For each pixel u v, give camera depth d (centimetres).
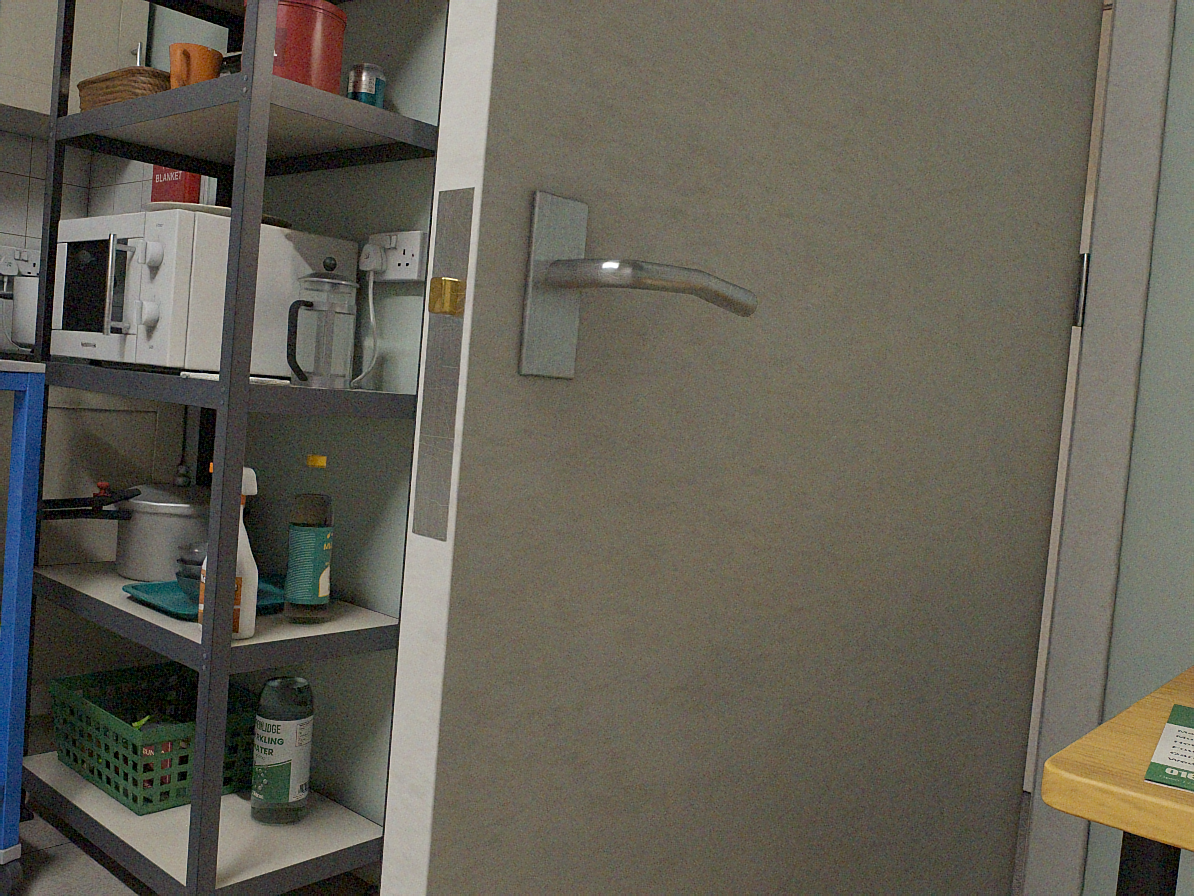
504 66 58.2
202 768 159.5
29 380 171.8
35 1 235.8
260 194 157.6
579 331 64.0
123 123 181.7
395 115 174.9
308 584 177.4
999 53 99.2
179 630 168.3
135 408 233.6
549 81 60.5
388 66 198.4
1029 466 112.3
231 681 228.9
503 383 60.2
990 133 99.3
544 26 59.9
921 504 96.2
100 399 227.6
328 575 180.4
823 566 85.5
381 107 189.2
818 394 82.8
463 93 59.2
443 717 59.3
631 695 70.4
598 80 63.2
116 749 190.0
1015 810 118.4
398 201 195.5
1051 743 116.9
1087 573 114.9
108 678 216.4
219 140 203.9
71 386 192.5
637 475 68.8
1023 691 116.8
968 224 97.8
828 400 83.8
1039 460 114.0
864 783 93.5
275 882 171.0
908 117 88.6
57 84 199.5
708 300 63.4
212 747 160.0
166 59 254.4
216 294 176.3
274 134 194.6
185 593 184.7
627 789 71.0
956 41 93.2
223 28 237.5
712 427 73.8
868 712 92.9
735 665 78.3
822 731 87.8
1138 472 113.2
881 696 94.2
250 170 156.0
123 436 232.7
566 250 62.0
